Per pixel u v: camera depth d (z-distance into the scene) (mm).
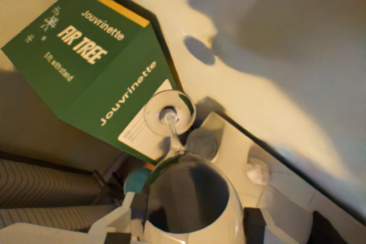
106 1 512
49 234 103
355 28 189
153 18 510
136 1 509
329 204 486
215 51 408
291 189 514
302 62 266
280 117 413
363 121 263
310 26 221
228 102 560
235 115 595
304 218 481
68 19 505
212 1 306
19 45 491
